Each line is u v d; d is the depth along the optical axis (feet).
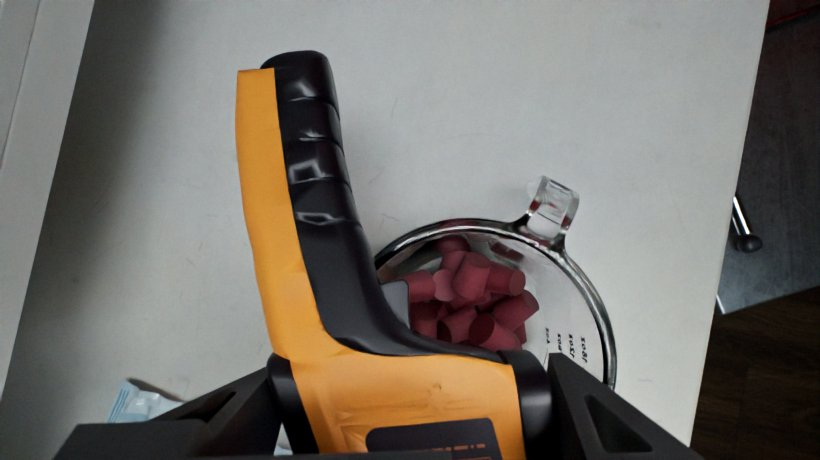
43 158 0.643
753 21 0.909
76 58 0.663
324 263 0.452
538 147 0.933
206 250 0.984
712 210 0.897
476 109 0.949
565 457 0.416
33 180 0.634
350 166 0.966
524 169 0.933
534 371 0.430
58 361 1.000
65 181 1.022
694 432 3.714
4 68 0.564
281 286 0.447
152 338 0.984
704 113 0.908
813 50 1.301
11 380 1.008
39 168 0.639
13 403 1.004
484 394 0.417
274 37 0.996
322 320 0.437
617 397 0.397
